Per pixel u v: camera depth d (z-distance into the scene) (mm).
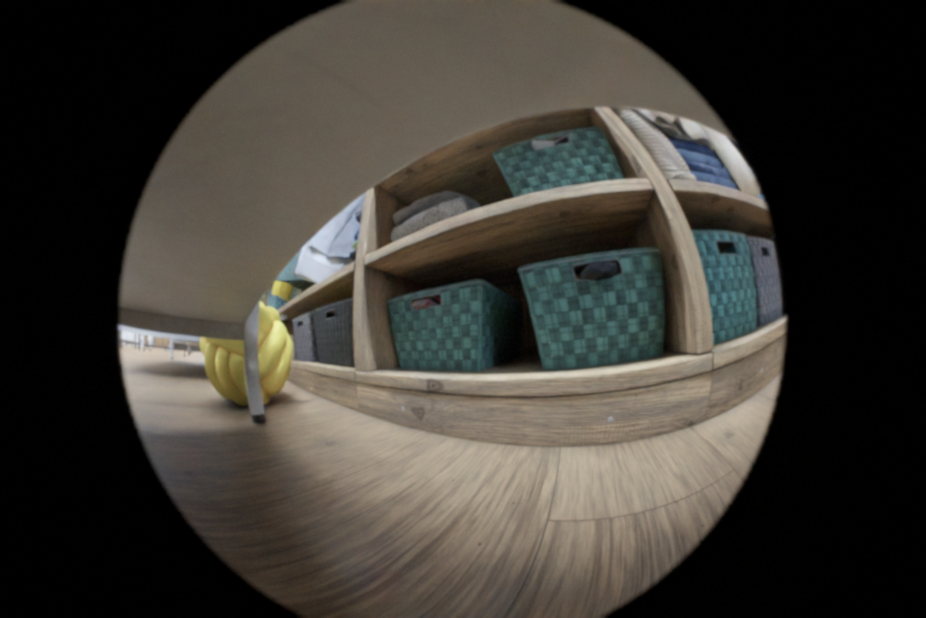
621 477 126
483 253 480
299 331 788
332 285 617
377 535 100
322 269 695
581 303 288
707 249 145
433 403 356
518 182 346
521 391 280
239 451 150
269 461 165
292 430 292
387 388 417
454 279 672
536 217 324
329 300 803
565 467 187
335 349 602
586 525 84
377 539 95
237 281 100
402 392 395
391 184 551
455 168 508
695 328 150
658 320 224
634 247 350
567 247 438
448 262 527
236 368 292
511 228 366
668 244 196
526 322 733
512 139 389
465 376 353
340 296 761
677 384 158
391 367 545
